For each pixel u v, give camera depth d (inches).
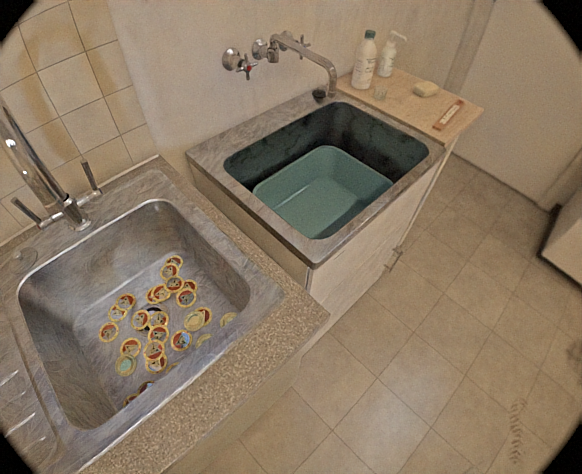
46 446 15.35
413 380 50.93
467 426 46.14
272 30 31.65
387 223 35.52
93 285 27.67
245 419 34.24
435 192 78.86
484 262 65.85
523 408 47.30
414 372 51.75
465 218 73.63
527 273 64.19
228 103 33.85
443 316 58.12
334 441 45.28
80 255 24.95
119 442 15.90
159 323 27.82
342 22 38.15
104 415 21.10
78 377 21.77
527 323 57.01
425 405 48.41
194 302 29.14
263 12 29.42
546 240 67.21
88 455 15.18
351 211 42.42
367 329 56.46
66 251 23.75
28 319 20.59
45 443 15.45
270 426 46.49
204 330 27.70
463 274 63.92
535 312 58.44
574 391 48.10
